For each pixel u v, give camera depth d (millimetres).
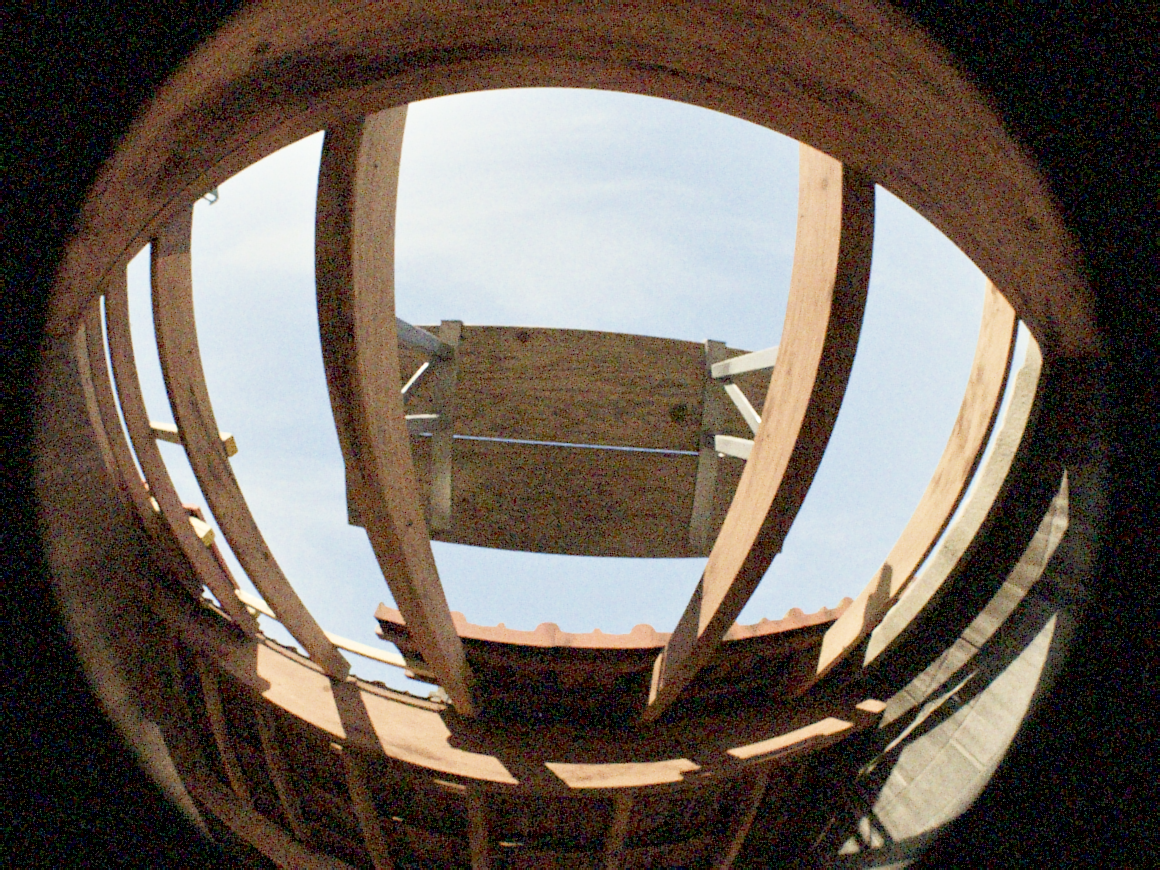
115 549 397
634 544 591
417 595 414
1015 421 265
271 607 515
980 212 96
